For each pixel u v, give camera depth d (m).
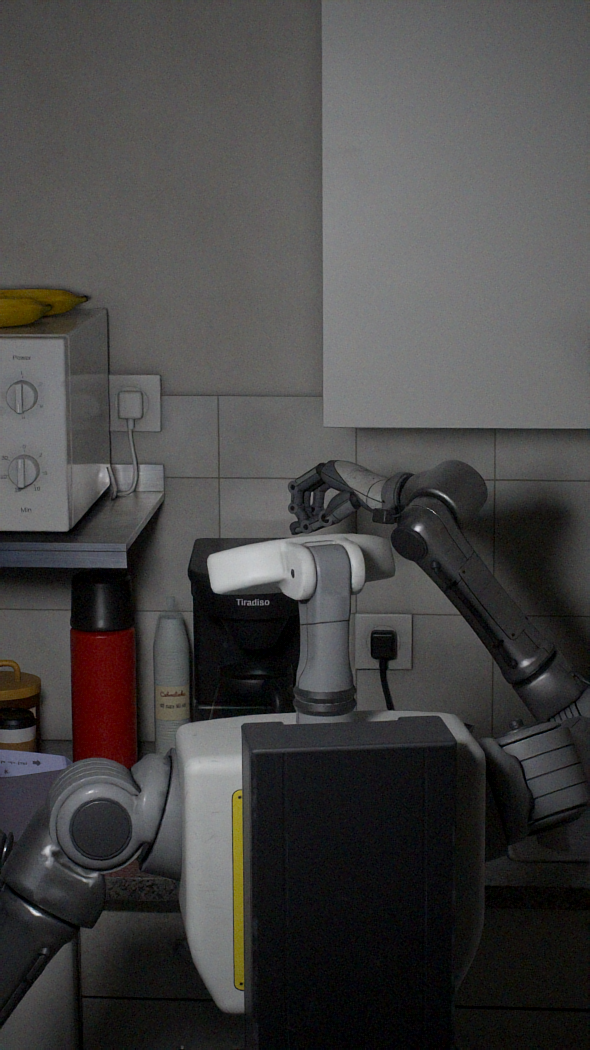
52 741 3.623
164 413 3.522
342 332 3.182
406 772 2.341
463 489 2.978
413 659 3.561
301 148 3.440
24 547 3.184
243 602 3.238
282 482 3.527
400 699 3.574
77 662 3.400
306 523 3.127
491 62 3.100
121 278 3.497
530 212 3.132
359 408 3.199
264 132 3.440
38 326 3.248
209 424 3.519
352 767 2.334
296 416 3.506
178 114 3.446
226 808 2.449
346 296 3.173
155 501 3.462
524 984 3.051
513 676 2.983
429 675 3.563
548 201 3.127
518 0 3.082
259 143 3.444
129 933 3.082
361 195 3.146
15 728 3.348
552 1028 3.059
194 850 2.455
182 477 3.538
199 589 3.284
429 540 2.939
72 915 2.516
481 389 3.181
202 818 2.448
